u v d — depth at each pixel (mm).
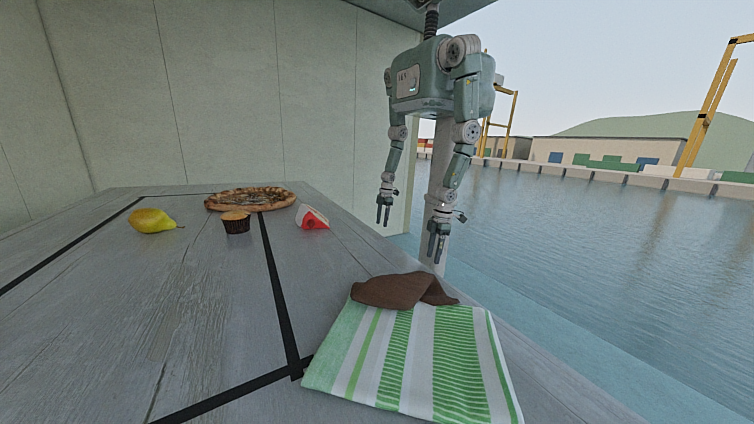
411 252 2261
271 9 1505
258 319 347
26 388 237
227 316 349
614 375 1114
